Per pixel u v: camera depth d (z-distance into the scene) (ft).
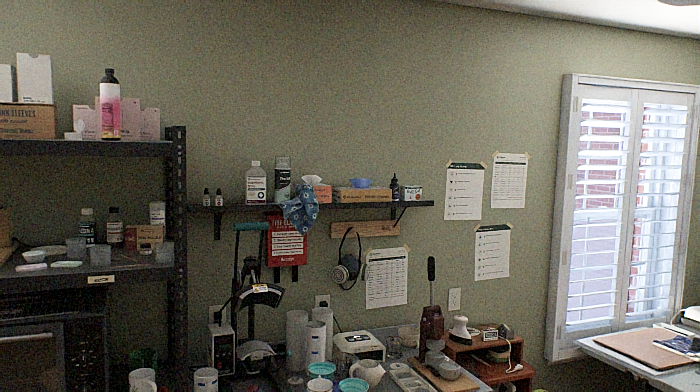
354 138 7.491
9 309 5.210
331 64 7.234
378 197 7.221
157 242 5.931
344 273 7.303
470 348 7.727
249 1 6.716
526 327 9.144
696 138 9.975
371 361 6.462
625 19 8.568
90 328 5.103
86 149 4.791
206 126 6.687
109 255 5.607
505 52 8.320
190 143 6.635
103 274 4.967
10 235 5.630
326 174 7.389
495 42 8.226
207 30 6.560
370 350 6.942
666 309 10.215
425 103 7.870
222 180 6.842
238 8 6.673
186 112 6.575
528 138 8.691
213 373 6.058
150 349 6.290
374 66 7.484
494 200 8.559
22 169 5.962
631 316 9.765
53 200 6.118
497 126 8.423
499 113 8.409
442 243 8.272
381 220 7.758
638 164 9.518
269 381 6.432
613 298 9.699
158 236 5.927
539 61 8.598
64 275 4.839
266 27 6.836
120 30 6.185
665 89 9.512
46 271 4.903
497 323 8.884
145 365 6.315
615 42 9.188
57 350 5.000
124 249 5.915
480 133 8.312
